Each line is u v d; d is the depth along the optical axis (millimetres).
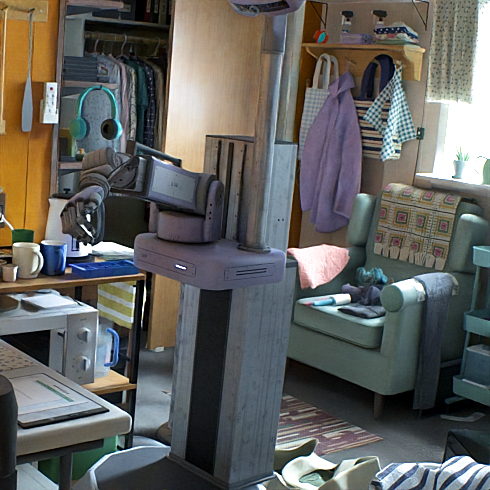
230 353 2475
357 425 3764
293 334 4181
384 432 3698
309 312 4048
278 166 2386
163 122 4767
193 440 2634
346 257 4272
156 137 4772
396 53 4355
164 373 4304
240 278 2231
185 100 4388
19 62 2797
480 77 3907
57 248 2635
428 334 3752
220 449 2541
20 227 2936
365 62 4523
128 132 4675
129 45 5199
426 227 4083
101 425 1719
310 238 4978
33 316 2602
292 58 4701
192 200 2276
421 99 4279
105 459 2693
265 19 2164
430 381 3810
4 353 2088
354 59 4581
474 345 3893
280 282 2459
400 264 4217
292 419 3785
